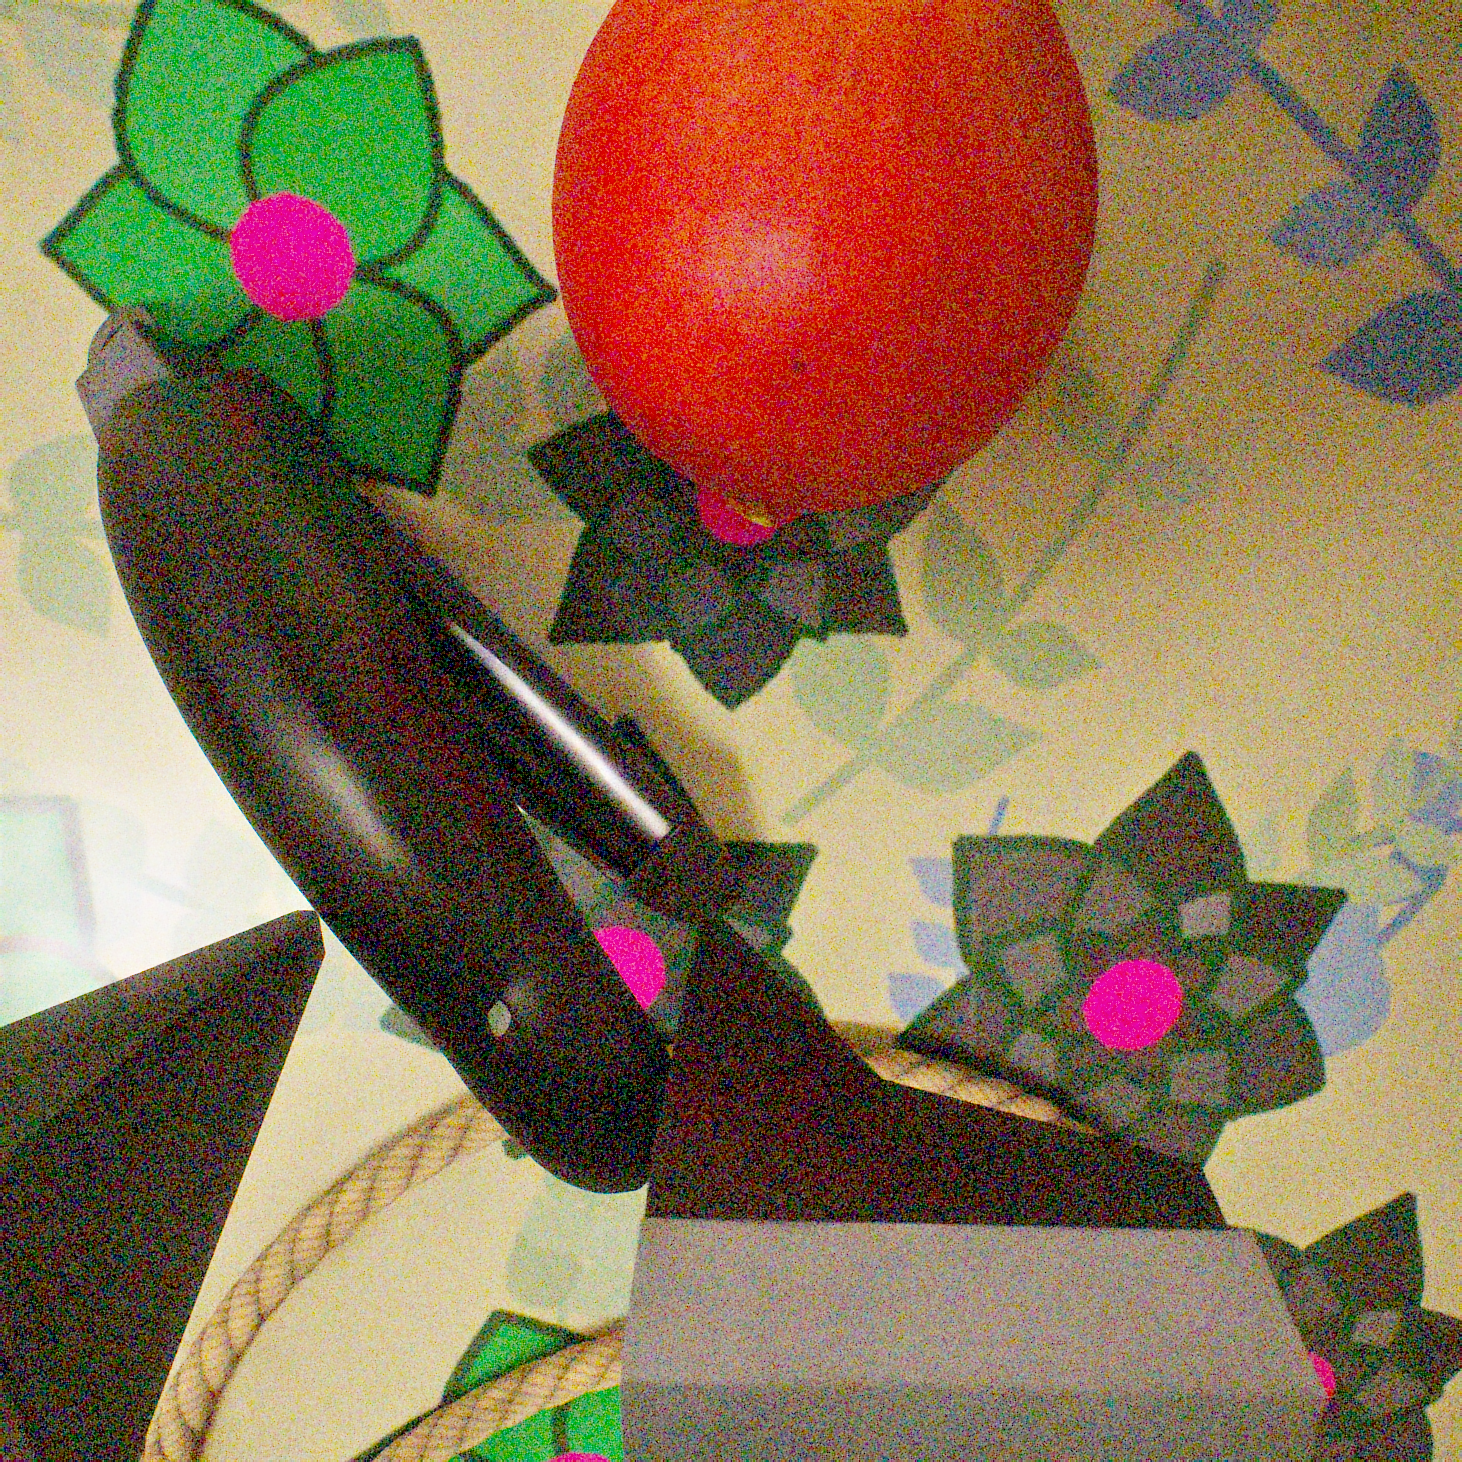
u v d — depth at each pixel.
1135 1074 0.238
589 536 0.203
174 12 0.178
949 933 0.227
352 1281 0.237
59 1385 0.087
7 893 0.211
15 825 0.208
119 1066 0.095
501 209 0.188
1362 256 0.201
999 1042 0.234
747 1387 0.063
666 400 0.145
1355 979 0.237
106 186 0.183
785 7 0.120
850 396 0.137
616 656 0.208
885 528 0.206
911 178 0.123
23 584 0.197
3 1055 0.096
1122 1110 0.240
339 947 0.218
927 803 0.220
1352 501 0.211
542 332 0.194
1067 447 0.205
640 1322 0.066
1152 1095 0.240
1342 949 0.235
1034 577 0.210
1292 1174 0.248
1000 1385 0.063
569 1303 0.242
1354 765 0.225
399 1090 0.227
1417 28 0.192
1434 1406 0.267
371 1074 0.225
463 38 0.182
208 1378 0.229
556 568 0.204
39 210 0.183
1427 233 0.200
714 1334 0.065
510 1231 0.237
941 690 0.215
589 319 0.146
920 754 0.217
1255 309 0.201
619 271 0.136
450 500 0.199
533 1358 0.245
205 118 0.182
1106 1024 0.235
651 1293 0.068
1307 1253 0.253
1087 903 0.228
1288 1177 0.248
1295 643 0.217
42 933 0.213
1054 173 0.131
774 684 0.212
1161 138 0.193
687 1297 0.068
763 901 0.222
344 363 0.192
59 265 0.185
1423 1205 0.252
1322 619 0.217
